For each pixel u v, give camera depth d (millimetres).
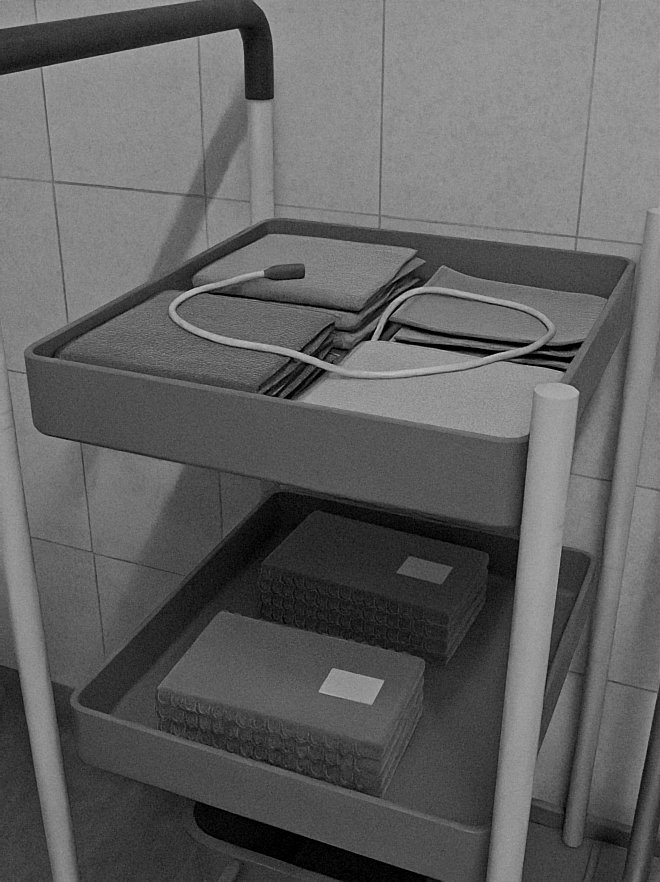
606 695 1222
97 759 870
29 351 731
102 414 716
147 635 964
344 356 786
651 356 966
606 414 1084
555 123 987
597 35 941
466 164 1036
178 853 1435
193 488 1338
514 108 996
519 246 964
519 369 761
